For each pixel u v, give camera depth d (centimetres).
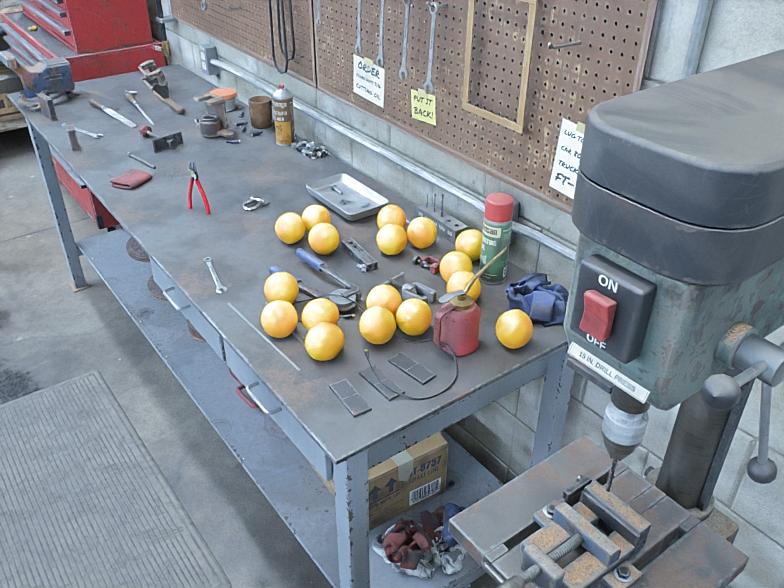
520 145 165.1
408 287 167.0
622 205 69.9
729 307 76.1
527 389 196.7
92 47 313.8
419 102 189.7
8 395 272.7
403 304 152.4
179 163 230.8
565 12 142.6
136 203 207.3
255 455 218.6
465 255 169.0
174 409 266.8
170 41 326.7
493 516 107.2
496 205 161.2
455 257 167.8
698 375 79.6
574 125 150.1
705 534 104.8
